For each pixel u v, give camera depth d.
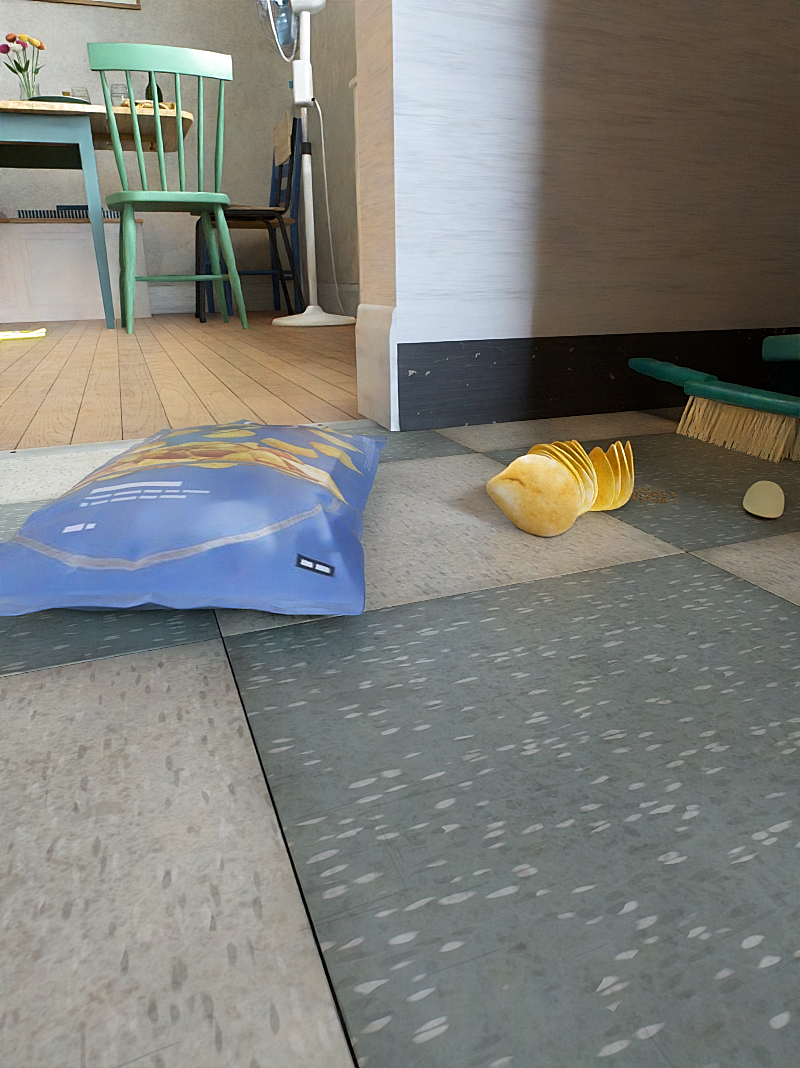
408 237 0.772
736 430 0.734
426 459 0.709
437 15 0.710
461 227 0.790
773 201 0.936
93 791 0.254
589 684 0.318
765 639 0.355
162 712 0.301
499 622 0.376
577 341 0.888
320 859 0.224
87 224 3.219
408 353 0.811
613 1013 0.175
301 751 0.275
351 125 2.928
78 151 2.985
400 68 0.714
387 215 0.780
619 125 0.821
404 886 0.213
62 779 0.260
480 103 0.754
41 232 3.162
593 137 0.814
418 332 0.811
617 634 0.362
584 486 0.512
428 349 0.818
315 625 0.375
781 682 0.317
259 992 0.181
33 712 0.301
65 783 0.258
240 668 0.334
